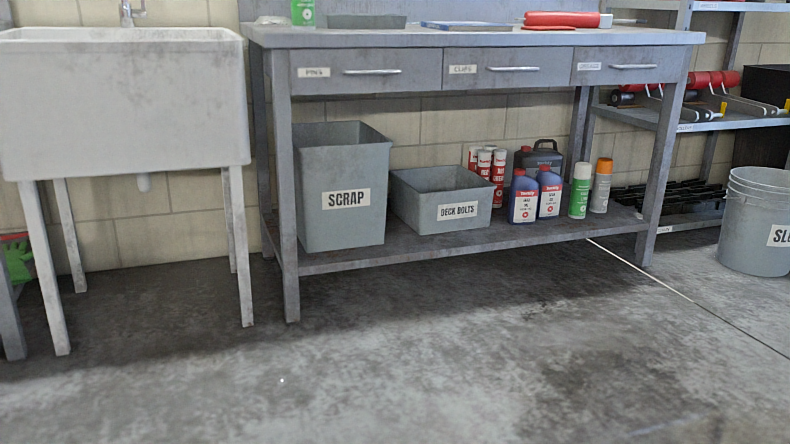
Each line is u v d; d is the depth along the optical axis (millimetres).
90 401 1532
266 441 1409
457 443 1416
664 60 2018
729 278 2292
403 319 1952
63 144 1502
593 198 2362
